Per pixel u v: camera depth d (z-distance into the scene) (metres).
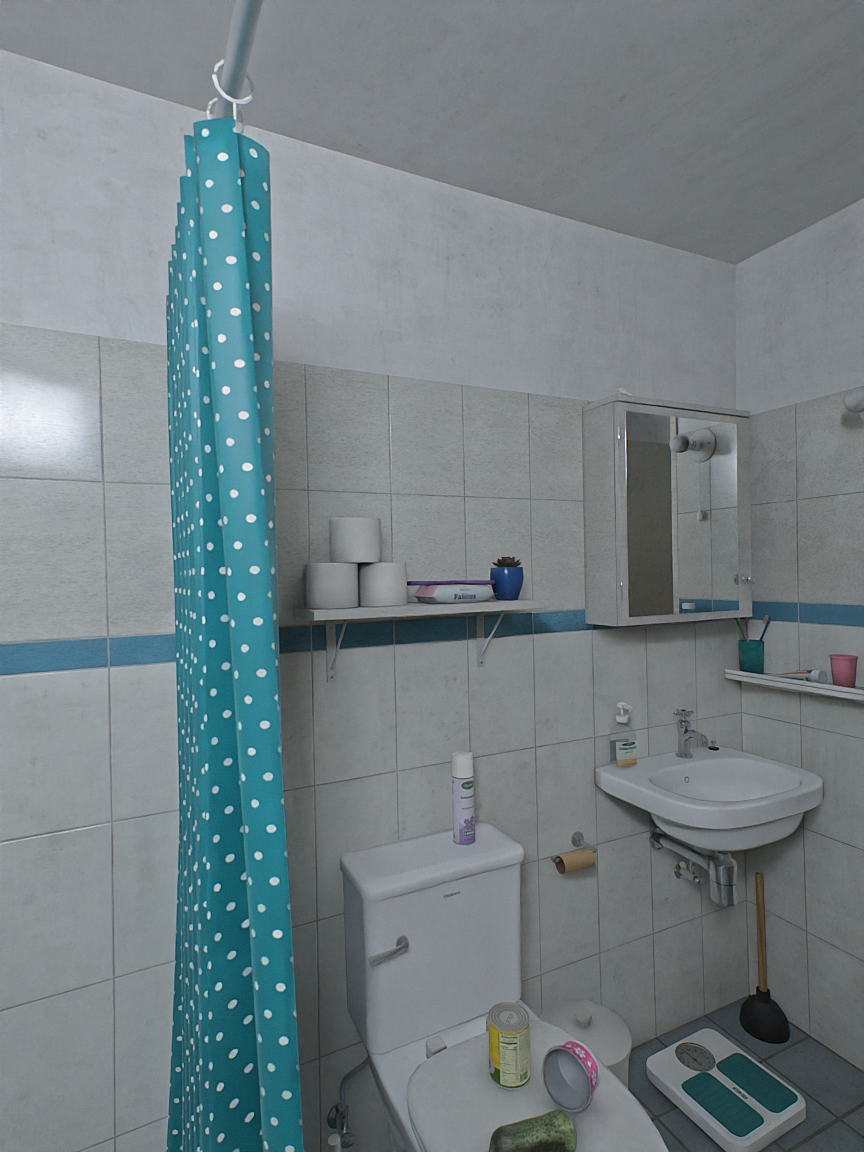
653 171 1.536
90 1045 1.213
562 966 1.706
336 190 1.436
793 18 1.130
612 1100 1.109
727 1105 1.566
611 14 1.107
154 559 1.260
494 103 1.302
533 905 1.664
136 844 1.246
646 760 1.797
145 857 1.253
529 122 1.359
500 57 1.189
